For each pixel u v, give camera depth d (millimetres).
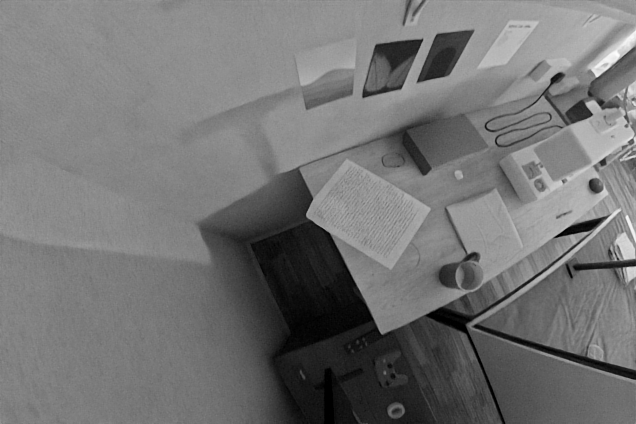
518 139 725
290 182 791
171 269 530
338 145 667
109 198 403
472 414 1105
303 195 970
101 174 360
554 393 305
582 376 238
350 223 651
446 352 1219
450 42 377
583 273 629
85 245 301
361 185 677
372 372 747
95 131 273
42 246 220
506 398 492
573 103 776
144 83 250
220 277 795
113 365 246
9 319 138
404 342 1240
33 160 234
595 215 1417
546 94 820
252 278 1150
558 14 324
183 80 277
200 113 352
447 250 633
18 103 160
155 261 481
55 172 277
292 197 941
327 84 405
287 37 278
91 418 164
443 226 649
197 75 281
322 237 1387
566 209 662
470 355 1209
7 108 154
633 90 856
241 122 419
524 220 653
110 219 386
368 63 385
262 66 314
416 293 606
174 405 302
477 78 543
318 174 685
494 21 336
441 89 550
